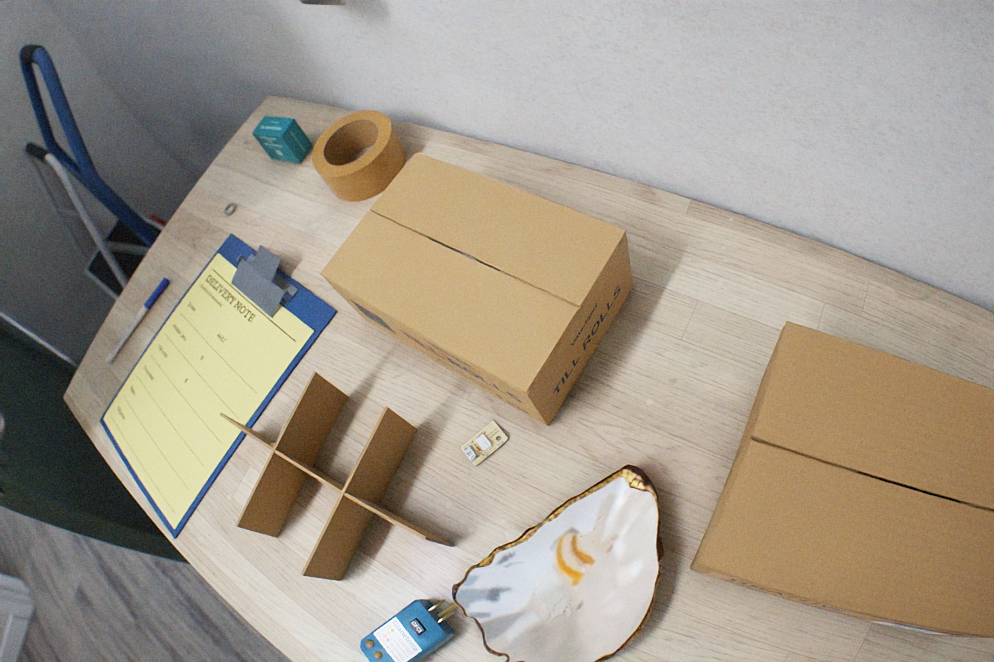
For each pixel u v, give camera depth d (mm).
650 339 506
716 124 475
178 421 585
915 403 312
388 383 549
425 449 507
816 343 355
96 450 965
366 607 443
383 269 502
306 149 745
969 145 318
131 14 867
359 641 427
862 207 448
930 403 308
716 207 555
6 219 1182
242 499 522
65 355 1481
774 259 511
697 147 514
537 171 632
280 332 608
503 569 420
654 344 503
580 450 473
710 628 370
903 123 349
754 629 359
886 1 279
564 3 446
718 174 529
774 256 512
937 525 267
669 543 415
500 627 393
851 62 338
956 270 424
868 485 298
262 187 743
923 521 272
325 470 519
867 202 439
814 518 300
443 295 474
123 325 694
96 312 1564
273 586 469
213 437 562
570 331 443
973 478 271
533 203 497
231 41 783
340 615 443
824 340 354
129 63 1109
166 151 1635
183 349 635
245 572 481
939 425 299
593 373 504
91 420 628
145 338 669
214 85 968
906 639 307
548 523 422
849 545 284
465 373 500
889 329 444
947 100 304
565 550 426
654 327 511
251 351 605
